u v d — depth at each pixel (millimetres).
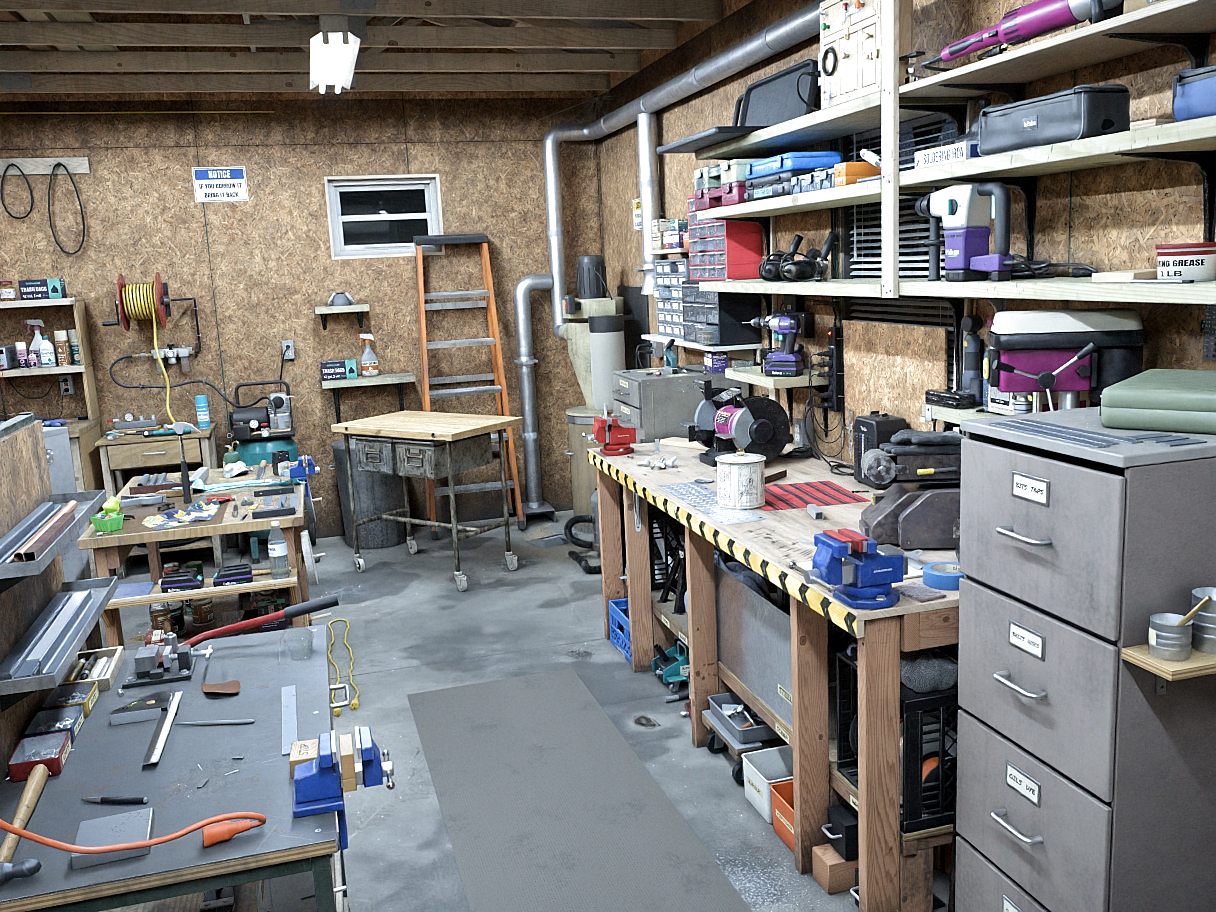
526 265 6743
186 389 6303
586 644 4575
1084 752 1895
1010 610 2066
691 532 3420
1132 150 2109
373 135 6362
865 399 3741
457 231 6590
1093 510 1814
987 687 2164
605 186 6699
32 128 5864
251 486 4350
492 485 6548
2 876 1395
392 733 3785
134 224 6082
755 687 3235
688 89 4862
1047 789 2007
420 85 6097
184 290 6212
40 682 1669
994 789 2174
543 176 6681
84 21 4510
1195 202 2294
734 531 3029
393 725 3852
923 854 2467
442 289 6622
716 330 4683
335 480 6630
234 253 6255
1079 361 2411
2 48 5764
